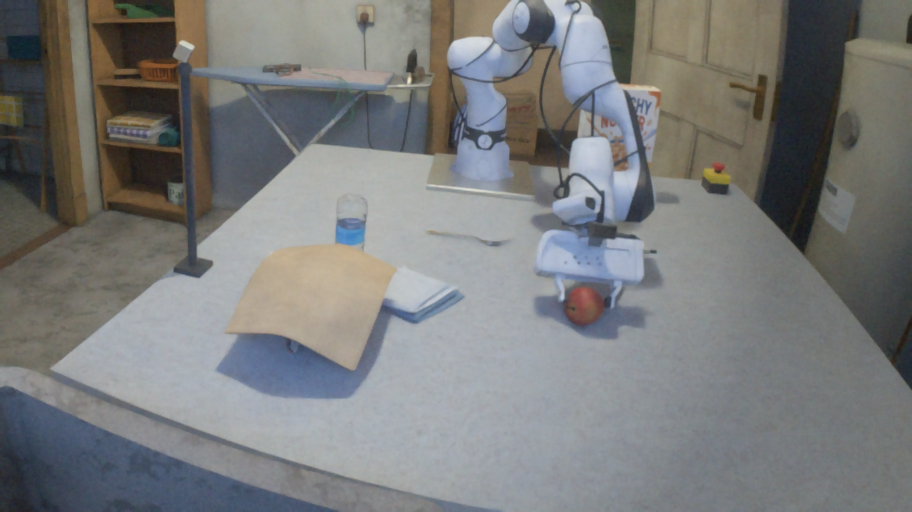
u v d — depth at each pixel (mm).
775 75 1058
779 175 1492
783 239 796
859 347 416
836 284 694
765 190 1602
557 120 3707
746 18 1190
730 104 1287
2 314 2158
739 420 433
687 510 352
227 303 947
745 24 1198
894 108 552
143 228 2959
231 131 3038
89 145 3088
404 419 625
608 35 2341
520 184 1319
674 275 803
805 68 1317
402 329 819
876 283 576
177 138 2899
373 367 738
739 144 1238
